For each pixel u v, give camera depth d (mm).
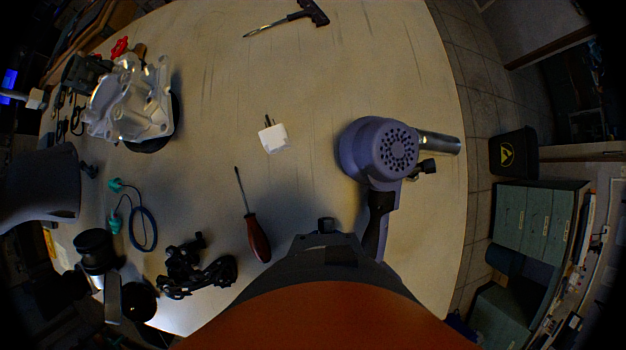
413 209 279
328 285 53
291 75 265
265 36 261
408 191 277
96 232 236
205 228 271
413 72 270
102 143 257
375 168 182
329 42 264
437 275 286
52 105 233
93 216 262
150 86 191
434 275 286
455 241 284
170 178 266
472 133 1042
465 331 784
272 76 265
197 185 268
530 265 858
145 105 188
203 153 266
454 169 279
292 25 261
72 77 133
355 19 263
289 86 266
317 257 83
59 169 190
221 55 260
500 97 1041
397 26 265
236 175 256
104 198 262
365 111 271
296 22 261
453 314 1021
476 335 714
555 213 453
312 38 263
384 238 220
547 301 354
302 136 270
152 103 192
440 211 281
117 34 242
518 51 774
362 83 269
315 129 270
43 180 140
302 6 253
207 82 262
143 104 184
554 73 811
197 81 261
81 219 260
